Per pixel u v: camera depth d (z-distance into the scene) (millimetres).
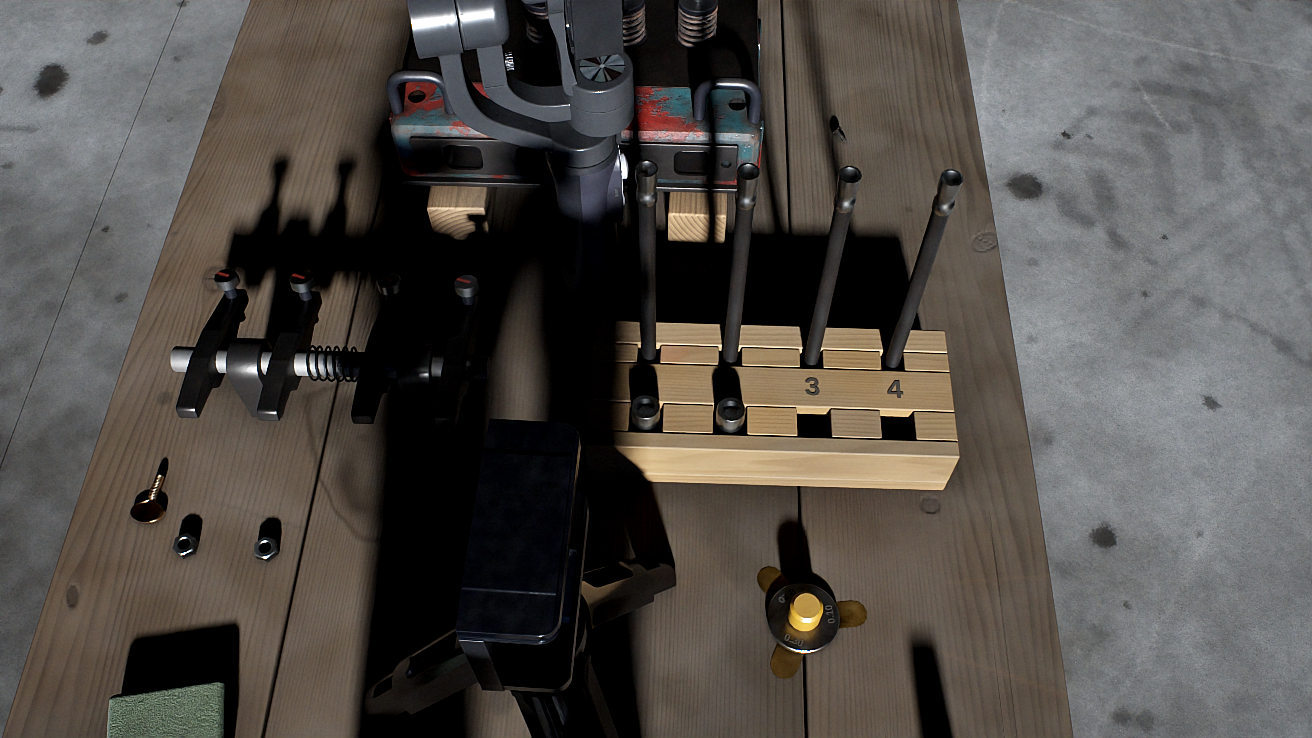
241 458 700
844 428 662
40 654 631
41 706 615
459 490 689
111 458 699
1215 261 1794
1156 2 2133
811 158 836
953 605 650
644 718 615
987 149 1921
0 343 1700
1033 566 663
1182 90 2004
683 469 676
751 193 555
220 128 852
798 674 628
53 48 2056
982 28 2086
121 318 1726
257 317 757
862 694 622
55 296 1749
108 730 593
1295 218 1844
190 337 748
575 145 612
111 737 591
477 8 524
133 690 620
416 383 672
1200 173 1896
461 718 614
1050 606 650
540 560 389
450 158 759
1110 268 1785
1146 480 1582
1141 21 2103
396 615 646
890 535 674
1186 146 1929
